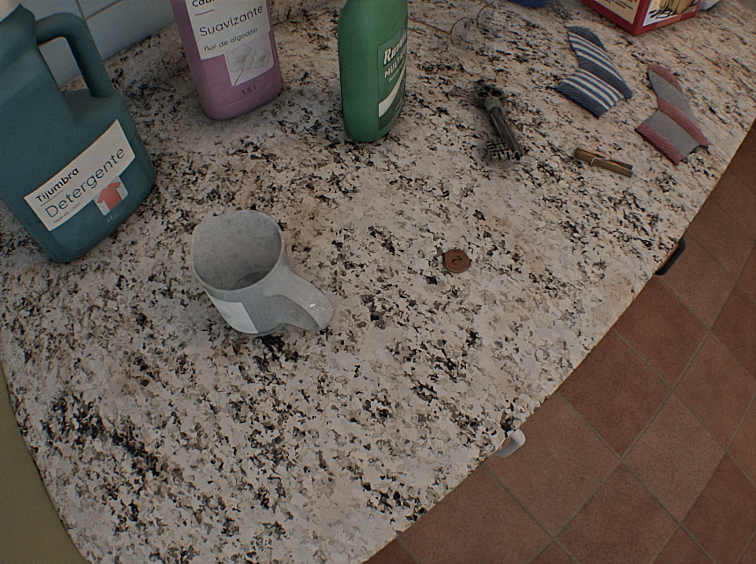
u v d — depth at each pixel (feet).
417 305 1.344
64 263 1.447
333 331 1.308
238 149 1.688
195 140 1.728
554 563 3.358
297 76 1.915
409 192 1.558
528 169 1.610
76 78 1.677
